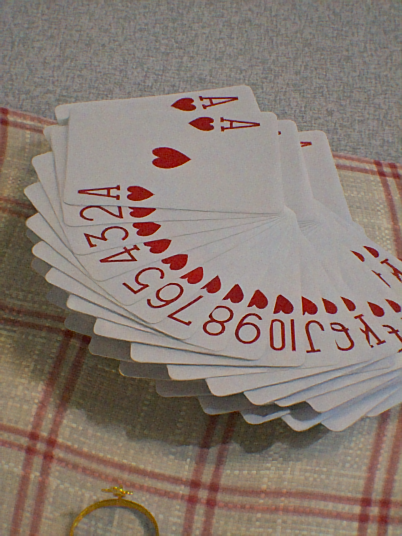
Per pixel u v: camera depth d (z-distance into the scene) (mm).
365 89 437
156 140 380
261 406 332
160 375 336
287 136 390
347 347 335
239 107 401
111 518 322
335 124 424
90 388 349
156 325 335
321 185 388
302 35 456
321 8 467
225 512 324
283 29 458
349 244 368
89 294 341
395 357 338
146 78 439
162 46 451
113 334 333
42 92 433
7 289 372
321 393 329
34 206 394
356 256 364
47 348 356
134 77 439
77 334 360
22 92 433
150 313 337
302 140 400
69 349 356
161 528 321
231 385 326
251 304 342
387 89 437
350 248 367
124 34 455
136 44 451
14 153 410
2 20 459
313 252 359
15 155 410
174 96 403
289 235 362
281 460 333
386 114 428
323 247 364
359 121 426
